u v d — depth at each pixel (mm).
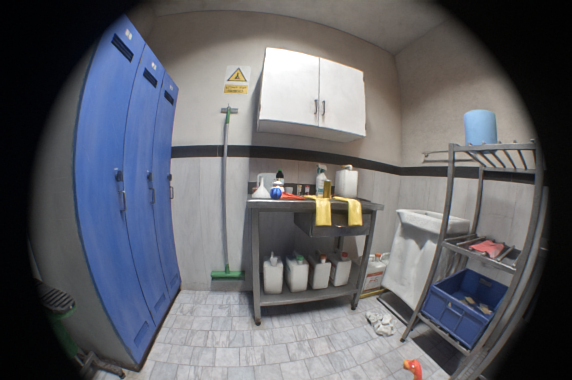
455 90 817
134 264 685
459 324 522
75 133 274
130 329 532
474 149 493
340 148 1438
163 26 776
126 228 637
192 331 933
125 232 628
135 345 527
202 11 827
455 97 841
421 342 815
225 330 1006
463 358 559
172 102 980
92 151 371
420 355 714
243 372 704
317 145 1388
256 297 1041
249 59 1090
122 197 601
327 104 1040
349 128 1110
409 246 1094
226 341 911
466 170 902
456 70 731
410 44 1058
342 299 1435
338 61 1246
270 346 916
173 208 1225
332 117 1067
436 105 1051
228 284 1464
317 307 1332
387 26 931
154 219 937
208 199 1282
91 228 400
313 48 1169
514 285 300
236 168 1284
